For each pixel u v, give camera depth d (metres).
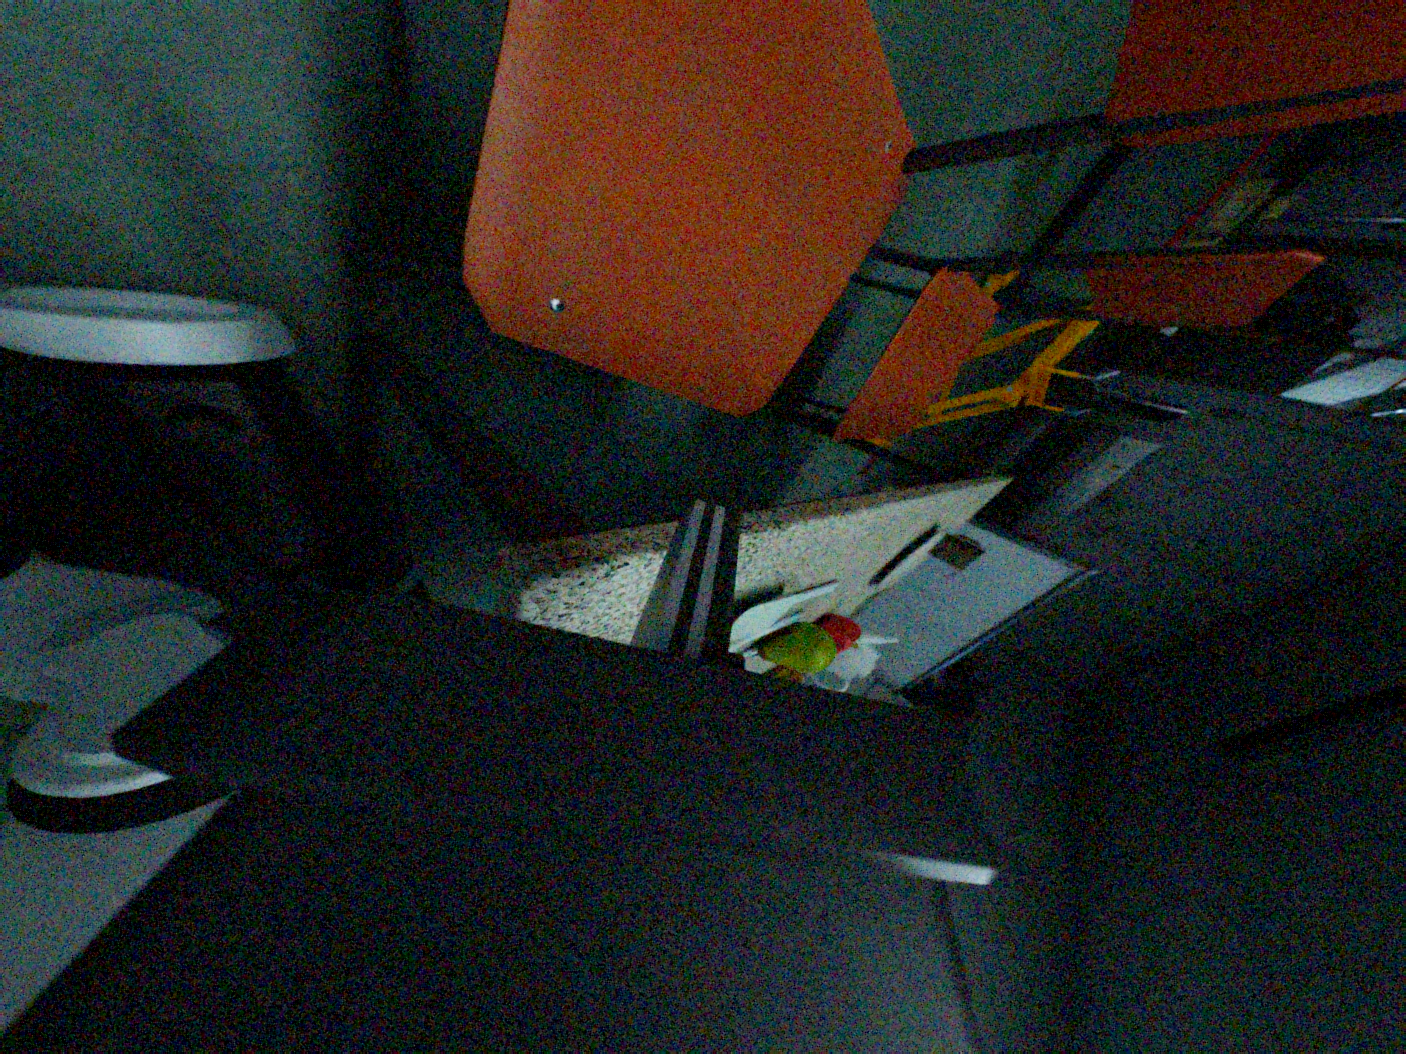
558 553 0.139
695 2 0.234
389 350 0.502
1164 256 0.433
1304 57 0.235
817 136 0.334
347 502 0.544
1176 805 2.310
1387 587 2.581
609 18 0.217
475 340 0.644
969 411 1.604
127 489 0.419
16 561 0.332
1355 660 2.295
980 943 1.931
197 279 0.440
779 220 0.370
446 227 0.528
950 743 0.058
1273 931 1.547
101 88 0.340
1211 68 0.254
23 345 0.321
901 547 0.615
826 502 0.295
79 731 0.210
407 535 0.828
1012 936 1.997
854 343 1.300
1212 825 2.064
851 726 0.055
